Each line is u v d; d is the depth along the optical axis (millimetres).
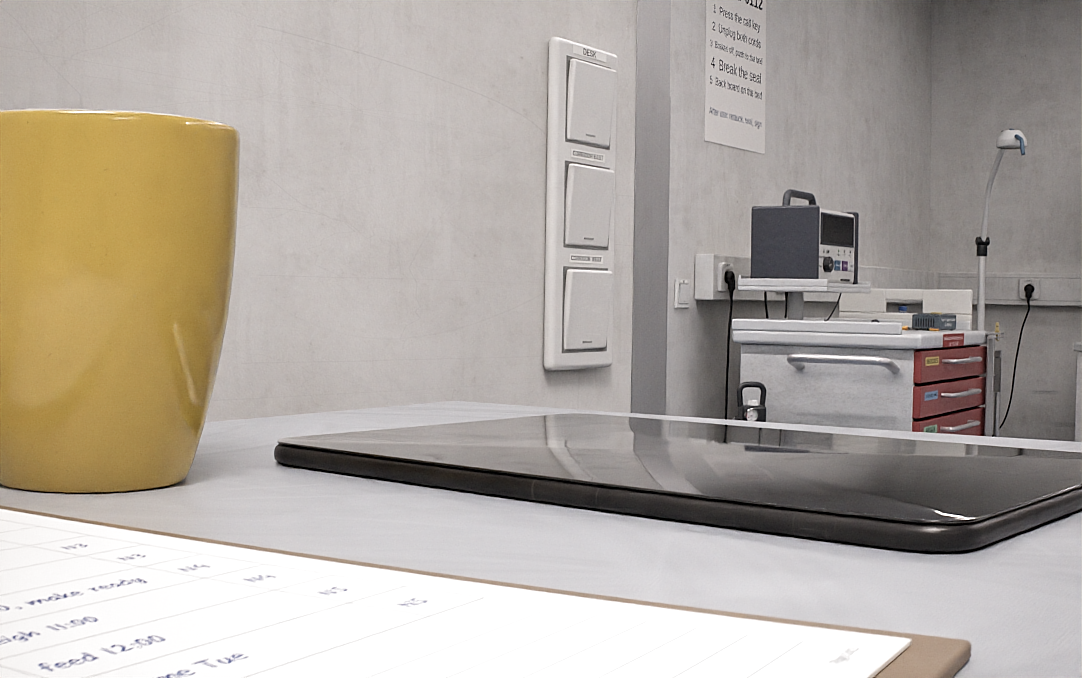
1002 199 5607
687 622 225
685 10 3882
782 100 4460
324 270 739
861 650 207
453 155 832
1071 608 255
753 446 467
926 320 3980
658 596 266
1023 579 283
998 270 5620
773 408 3764
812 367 3699
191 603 230
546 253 915
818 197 4732
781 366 3749
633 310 1018
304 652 201
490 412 680
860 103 5059
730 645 210
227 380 682
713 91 4033
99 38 608
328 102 738
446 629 217
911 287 5404
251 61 689
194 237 384
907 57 5504
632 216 1015
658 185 1044
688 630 219
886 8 5287
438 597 241
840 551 315
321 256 737
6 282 365
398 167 789
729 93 4122
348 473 434
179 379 388
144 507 361
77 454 375
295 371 723
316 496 389
